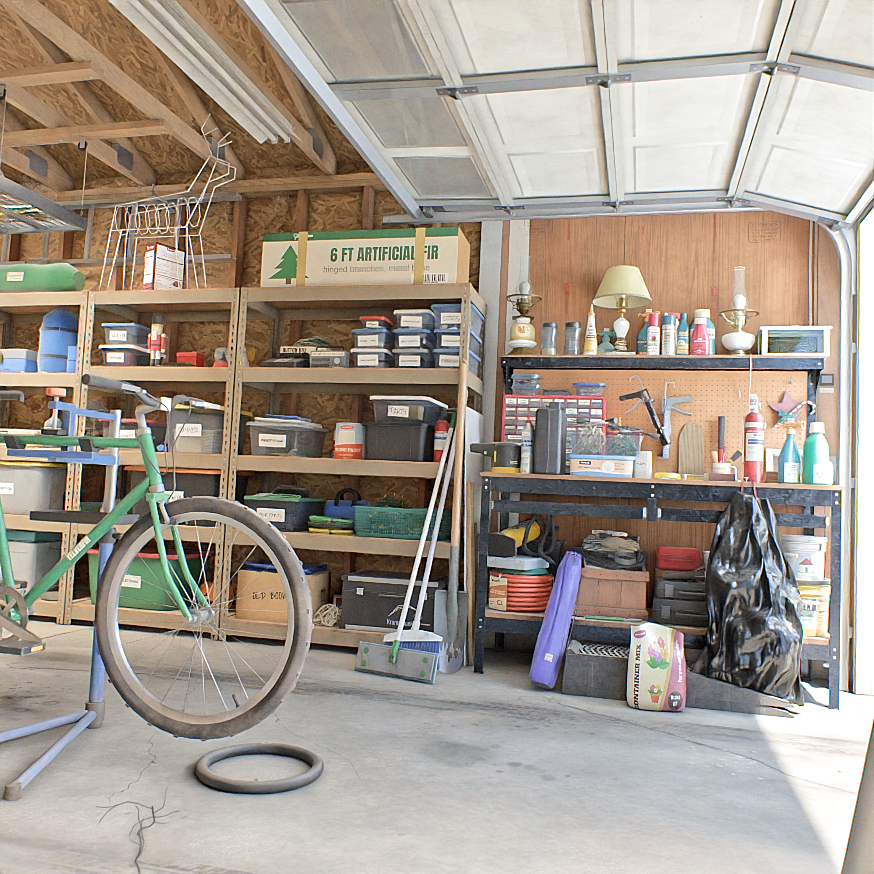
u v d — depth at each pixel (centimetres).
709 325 396.1
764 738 280.9
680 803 216.8
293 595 214.0
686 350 389.2
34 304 453.8
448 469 383.5
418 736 265.9
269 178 486.6
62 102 456.4
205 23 329.3
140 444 229.2
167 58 409.3
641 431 361.2
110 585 228.3
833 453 388.9
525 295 411.2
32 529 442.5
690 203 392.5
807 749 270.1
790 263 400.9
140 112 456.5
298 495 417.3
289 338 465.2
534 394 415.2
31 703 282.2
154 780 215.9
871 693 353.6
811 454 336.8
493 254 438.9
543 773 235.7
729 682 317.5
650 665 312.5
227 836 183.9
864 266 366.8
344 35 321.3
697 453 396.8
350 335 465.6
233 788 208.7
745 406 394.9
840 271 371.4
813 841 195.4
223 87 352.8
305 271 418.3
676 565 385.2
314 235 418.7
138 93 386.8
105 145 458.0
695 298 411.0
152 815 193.4
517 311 433.5
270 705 212.9
